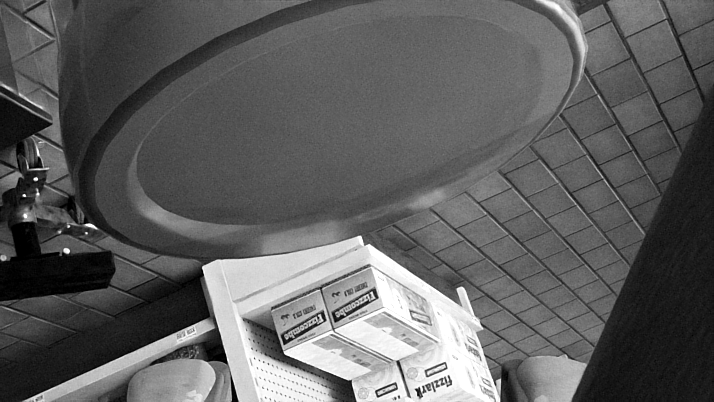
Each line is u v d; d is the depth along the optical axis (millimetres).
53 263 2490
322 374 3612
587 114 3121
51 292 2535
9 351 3376
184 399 172
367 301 3113
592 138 3256
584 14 2684
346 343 3224
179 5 263
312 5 257
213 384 177
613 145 3334
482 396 3602
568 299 4385
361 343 3257
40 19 2162
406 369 3486
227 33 258
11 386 3442
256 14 256
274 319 3193
